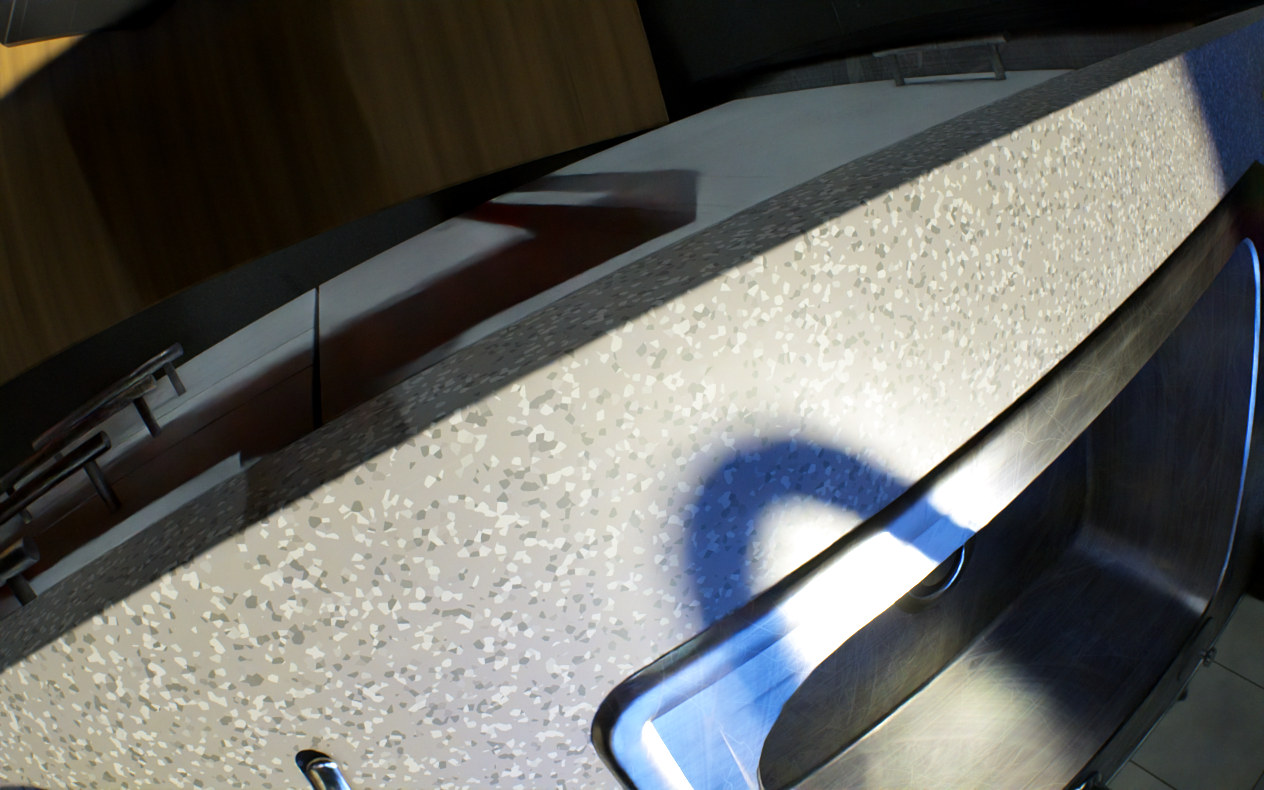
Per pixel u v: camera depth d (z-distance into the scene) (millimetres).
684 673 188
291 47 274
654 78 348
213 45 257
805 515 196
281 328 637
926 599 503
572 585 172
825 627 209
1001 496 233
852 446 197
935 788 451
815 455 192
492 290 419
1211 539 458
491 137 324
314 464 153
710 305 168
